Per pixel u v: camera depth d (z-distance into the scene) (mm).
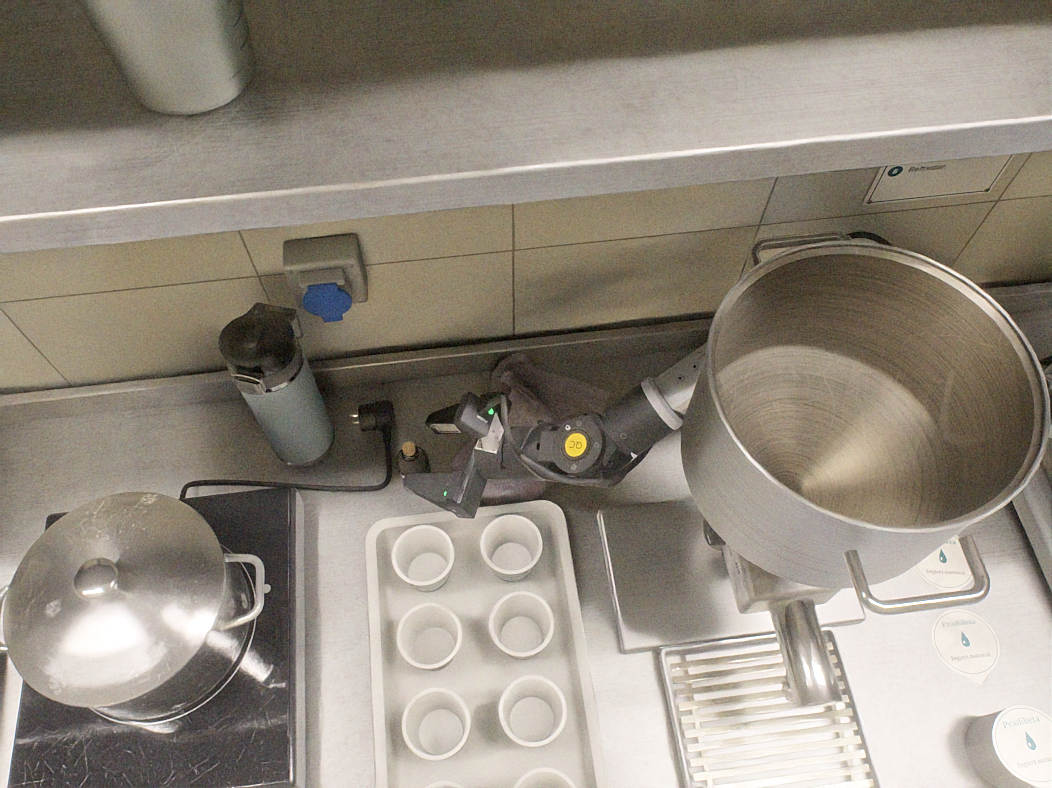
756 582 799
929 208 1024
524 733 942
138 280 958
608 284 1077
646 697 965
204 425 1133
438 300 1062
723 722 940
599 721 953
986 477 637
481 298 1069
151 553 836
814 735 933
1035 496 1037
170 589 821
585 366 1174
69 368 1090
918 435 739
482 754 934
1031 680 972
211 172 468
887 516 726
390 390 1157
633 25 524
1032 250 1130
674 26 523
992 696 964
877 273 671
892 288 678
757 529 628
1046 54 510
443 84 500
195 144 478
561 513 1039
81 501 1082
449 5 534
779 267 653
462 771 926
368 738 945
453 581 1027
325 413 1056
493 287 1053
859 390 768
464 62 509
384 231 938
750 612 829
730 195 958
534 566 1035
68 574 824
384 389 1158
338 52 513
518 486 1085
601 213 958
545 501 1047
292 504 1015
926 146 492
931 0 534
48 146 477
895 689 968
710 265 1069
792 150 481
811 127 482
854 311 716
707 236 1018
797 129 481
